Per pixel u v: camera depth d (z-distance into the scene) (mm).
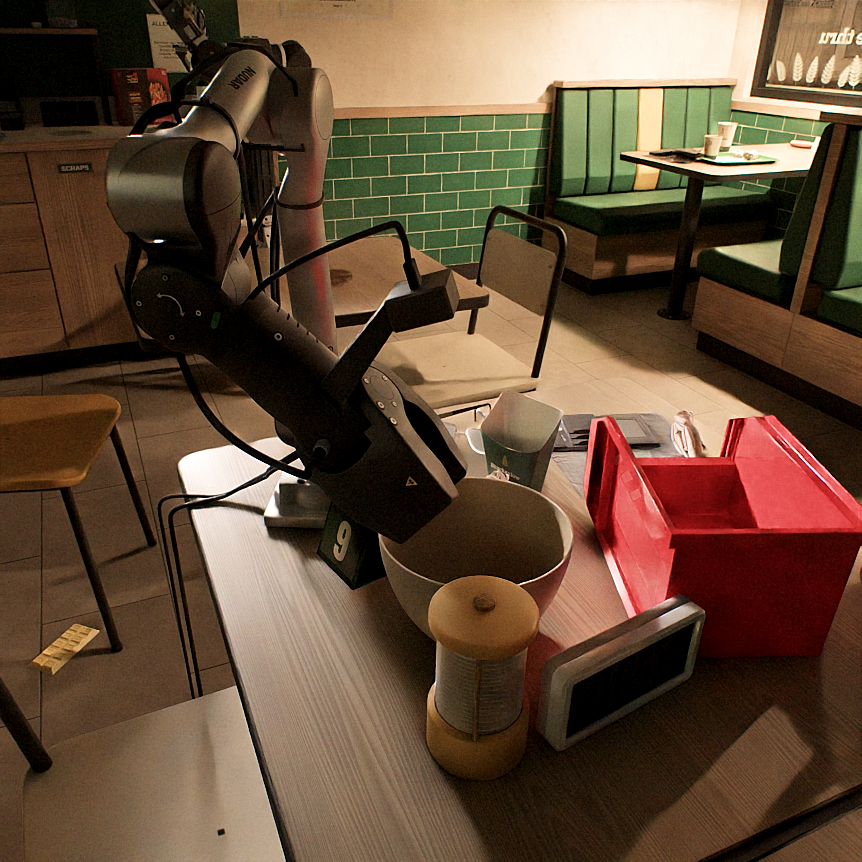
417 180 4027
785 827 581
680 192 4444
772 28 4283
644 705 680
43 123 3099
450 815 583
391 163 3931
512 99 4054
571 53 4076
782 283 2976
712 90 4426
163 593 1949
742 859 575
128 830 884
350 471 570
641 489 723
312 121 668
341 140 3778
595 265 4073
